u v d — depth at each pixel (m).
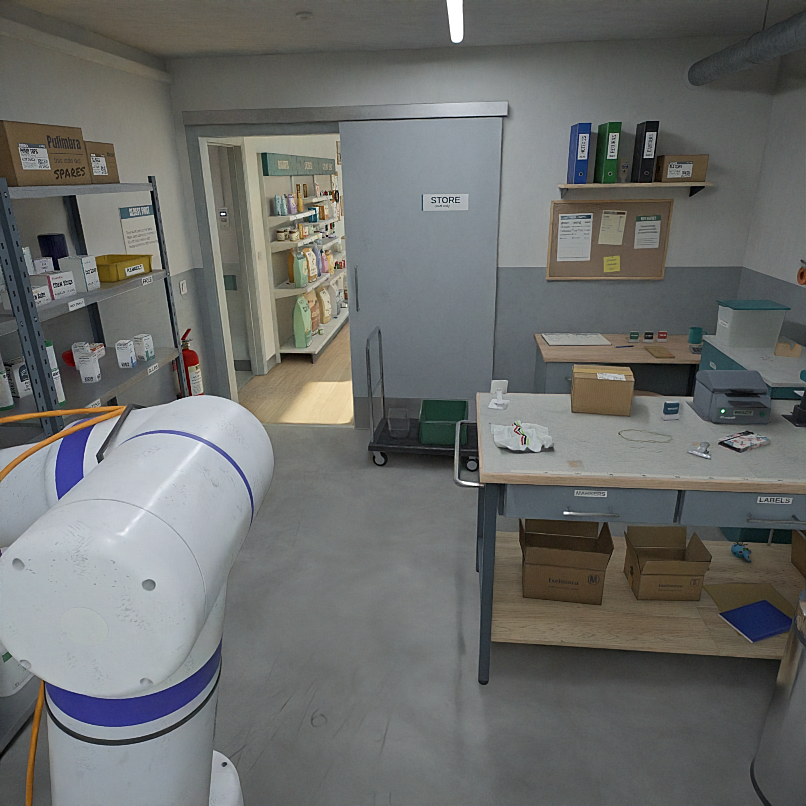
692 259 3.824
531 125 3.650
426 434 3.775
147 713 0.427
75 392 2.442
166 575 0.364
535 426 2.125
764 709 2.099
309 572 2.871
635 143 3.593
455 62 3.573
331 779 1.886
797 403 2.395
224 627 2.531
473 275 3.954
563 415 2.323
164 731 0.441
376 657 2.358
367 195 3.845
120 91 3.266
